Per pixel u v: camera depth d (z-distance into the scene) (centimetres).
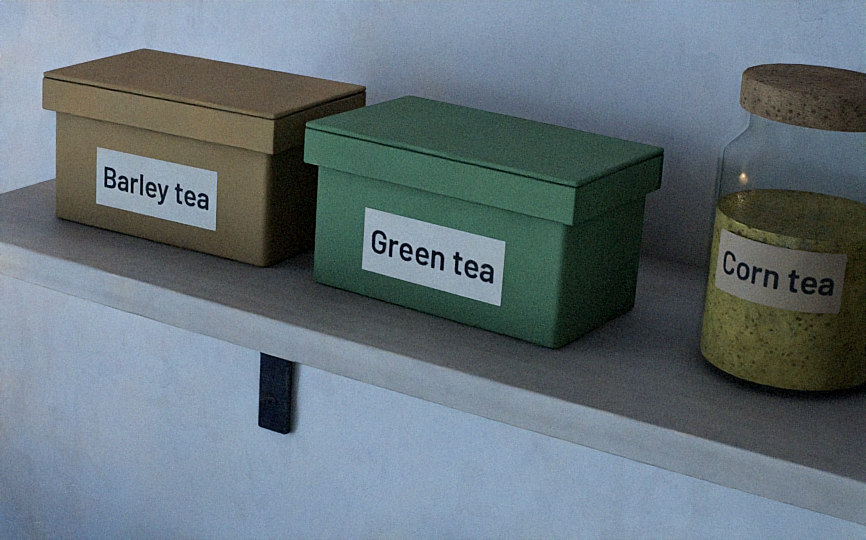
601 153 77.6
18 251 85.0
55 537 120.0
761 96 70.0
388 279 79.9
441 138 78.4
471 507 100.1
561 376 72.8
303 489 106.6
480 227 76.4
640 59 87.8
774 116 69.6
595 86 89.5
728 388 72.6
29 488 120.2
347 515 105.2
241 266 84.2
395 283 79.7
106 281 82.3
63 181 88.9
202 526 112.0
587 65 89.5
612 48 88.5
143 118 84.8
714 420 69.2
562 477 96.3
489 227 76.1
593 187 74.1
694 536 92.7
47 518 119.9
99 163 87.3
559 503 96.8
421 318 78.7
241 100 83.3
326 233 81.3
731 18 84.7
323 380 103.7
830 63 82.5
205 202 84.6
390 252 79.4
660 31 86.9
